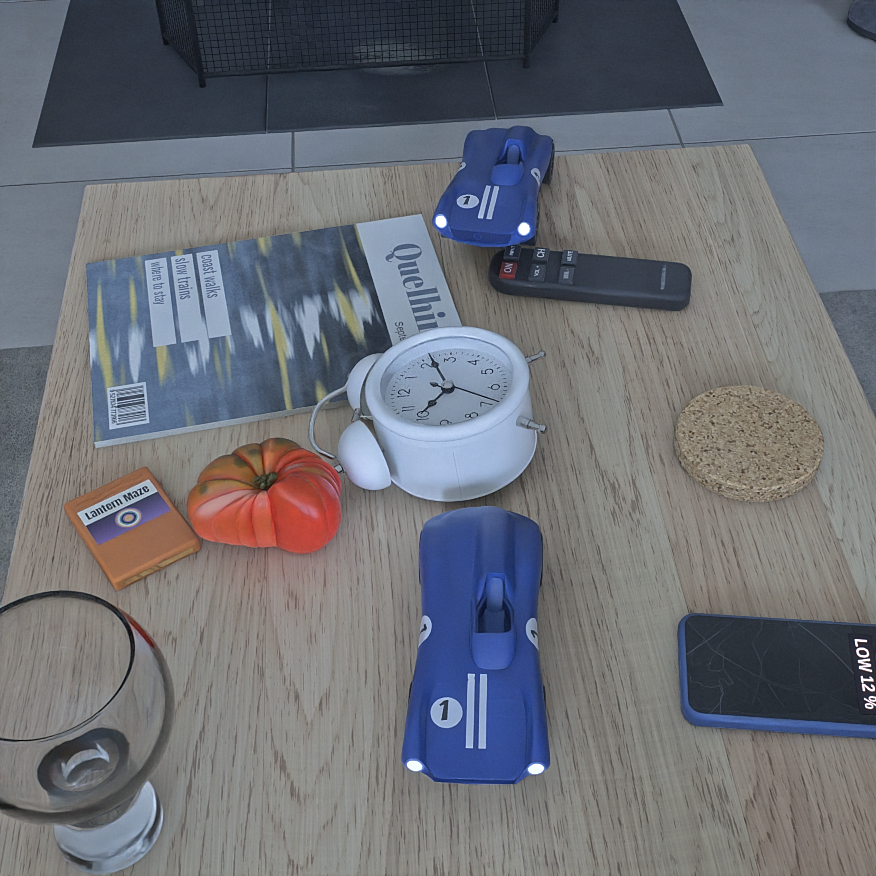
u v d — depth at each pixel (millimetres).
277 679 764
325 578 817
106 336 979
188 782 717
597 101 2064
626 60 2154
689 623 773
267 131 2024
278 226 1084
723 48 2186
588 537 837
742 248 1050
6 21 2303
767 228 1069
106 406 924
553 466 882
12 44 2243
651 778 713
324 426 914
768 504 854
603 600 800
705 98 2064
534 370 951
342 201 1108
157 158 1981
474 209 999
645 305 993
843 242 1798
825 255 1778
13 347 1674
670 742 729
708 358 957
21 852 689
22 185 1936
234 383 939
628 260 1016
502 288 1008
